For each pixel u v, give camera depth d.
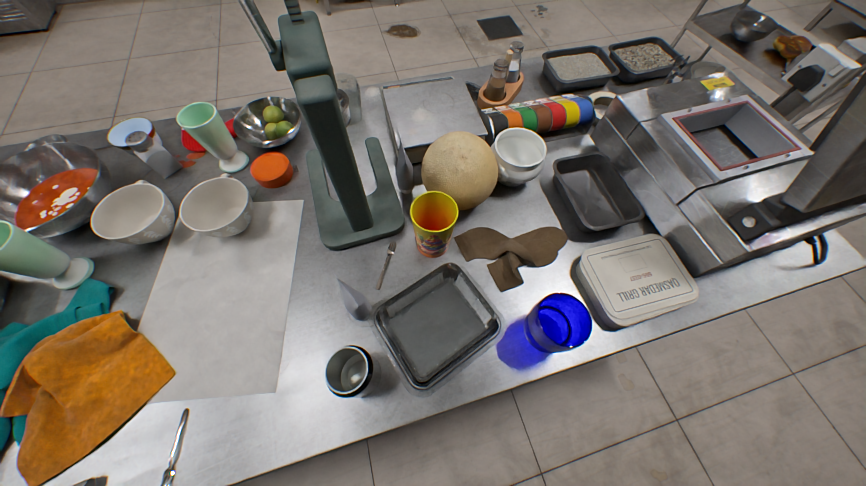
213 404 0.495
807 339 1.432
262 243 0.628
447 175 0.569
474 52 2.390
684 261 0.608
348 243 0.612
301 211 0.666
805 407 1.300
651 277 0.585
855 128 0.377
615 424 1.253
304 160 0.732
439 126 0.701
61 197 0.631
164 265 0.601
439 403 0.504
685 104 0.655
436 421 1.242
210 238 0.630
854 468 1.205
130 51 2.287
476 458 1.189
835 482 1.183
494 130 0.713
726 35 1.700
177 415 0.487
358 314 0.509
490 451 1.200
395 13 2.615
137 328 0.546
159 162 0.667
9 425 0.465
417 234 0.552
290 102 0.758
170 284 0.584
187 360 0.523
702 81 0.691
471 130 0.698
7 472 0.449
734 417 1.276
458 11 2.655
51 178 0.654
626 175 0.691
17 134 1.886
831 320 1.477
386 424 0.488
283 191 0.690
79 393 0.480
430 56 2.352
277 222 0.652
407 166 0.596
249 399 0.500
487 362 0.535
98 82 2.121
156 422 0.482
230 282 0.589
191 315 0.558
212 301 0.571
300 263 0.611
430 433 1.223
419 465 1.174
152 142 0.644
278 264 0.608
